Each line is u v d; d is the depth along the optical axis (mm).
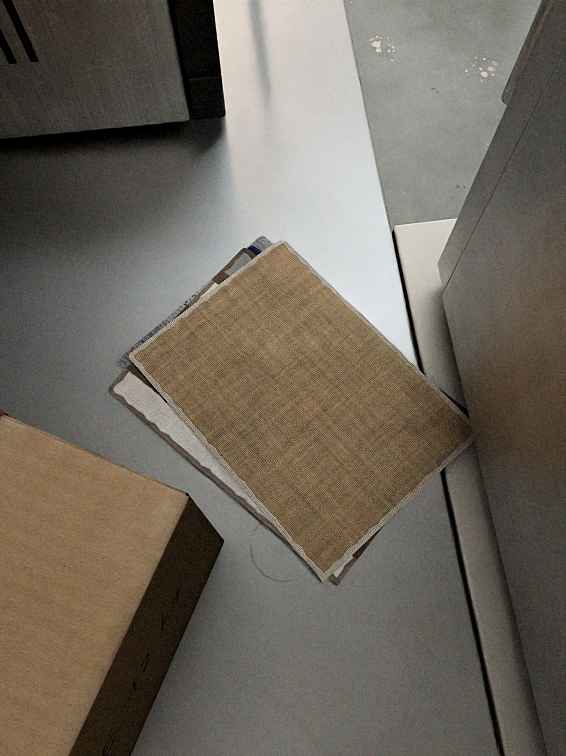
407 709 451
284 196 585
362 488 496
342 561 478
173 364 528
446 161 1675
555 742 407
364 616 470
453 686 456
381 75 1763
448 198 1639
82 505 298
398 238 571
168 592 346
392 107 1729
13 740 267
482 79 1759
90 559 290
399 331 543
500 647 464
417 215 1623
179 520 302
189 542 347
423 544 487
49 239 570
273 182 590
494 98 1739
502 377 419
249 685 456
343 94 622
